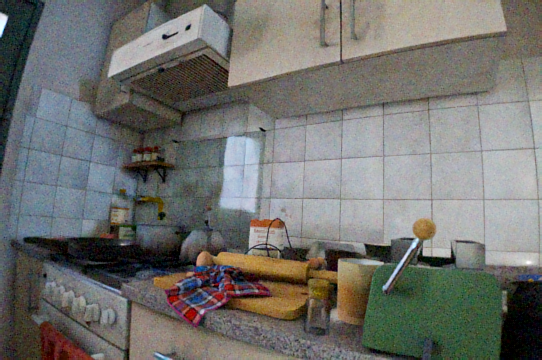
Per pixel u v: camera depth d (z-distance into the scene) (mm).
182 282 572
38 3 1165
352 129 1048
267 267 698
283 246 1026
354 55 733
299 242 1086
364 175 999
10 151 1109
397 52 695
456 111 875
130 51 1085
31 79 1177
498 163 794
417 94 903
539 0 762
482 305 298
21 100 1143
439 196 867
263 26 913
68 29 1313
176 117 1508
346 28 757
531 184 740
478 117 840
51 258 960
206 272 634
